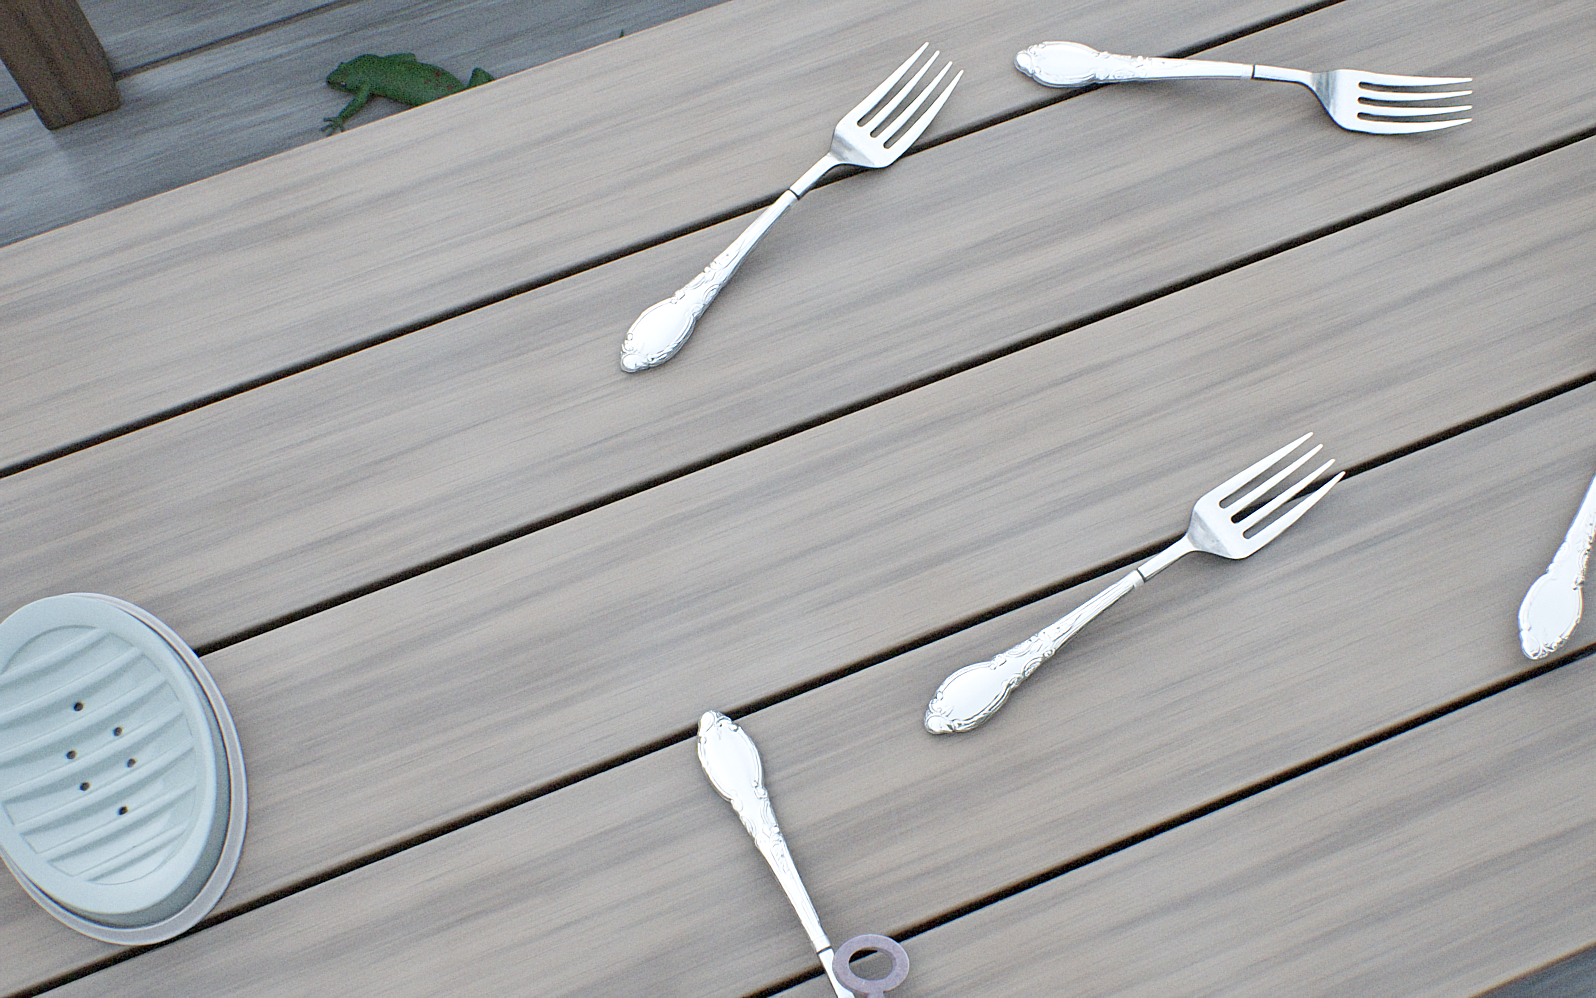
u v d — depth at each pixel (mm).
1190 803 739
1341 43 857
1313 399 797
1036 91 847
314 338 802
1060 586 775
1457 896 728
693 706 750
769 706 764
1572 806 740
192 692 729
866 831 734
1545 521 780
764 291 812
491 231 820
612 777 740
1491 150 839
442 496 779
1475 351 805
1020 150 836
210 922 727
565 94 844
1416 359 804
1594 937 723
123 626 739
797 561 771
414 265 814
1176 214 826
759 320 807
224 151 1404
